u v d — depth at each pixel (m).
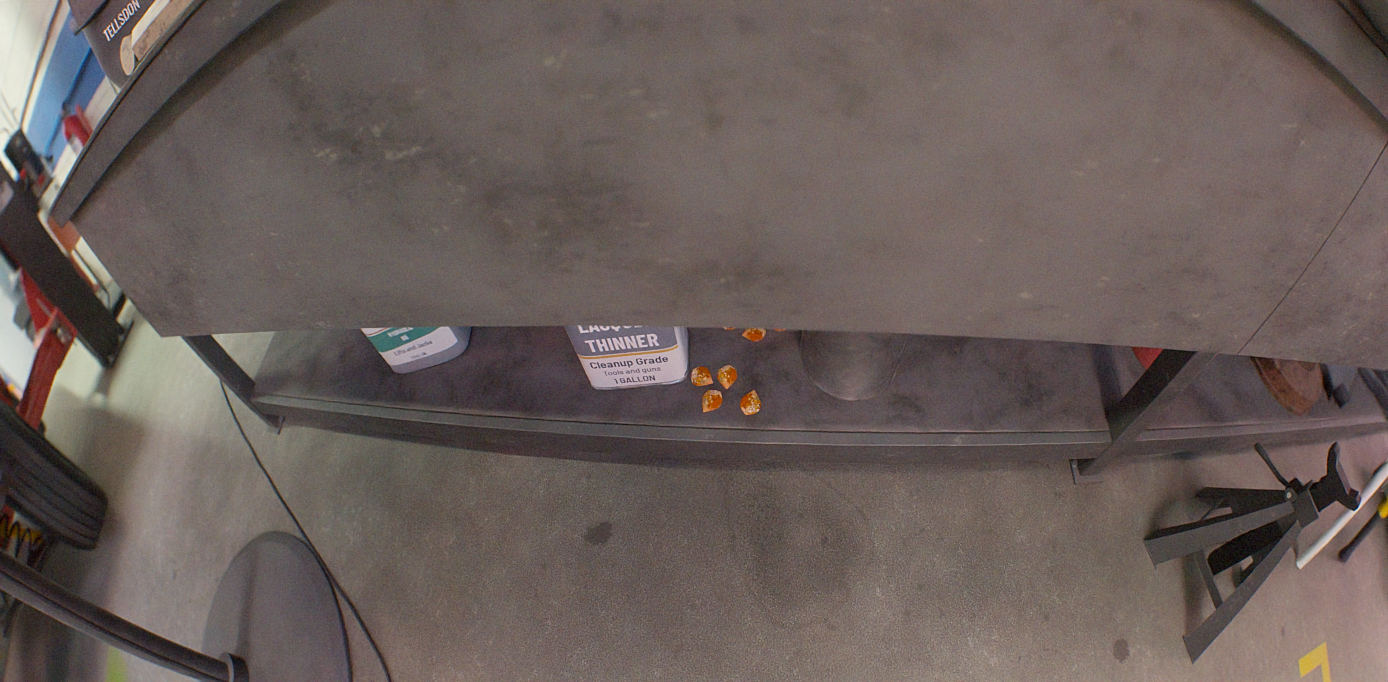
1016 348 0.810
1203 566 0.627
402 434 0.857
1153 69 0.228
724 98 0.284
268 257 0.359
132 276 0.331
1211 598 0.605
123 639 0.178
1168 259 0.352
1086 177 0.304
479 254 0.384
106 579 0.473
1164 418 0.734
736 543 0.775
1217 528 0.606
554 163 0.318
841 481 0.829
